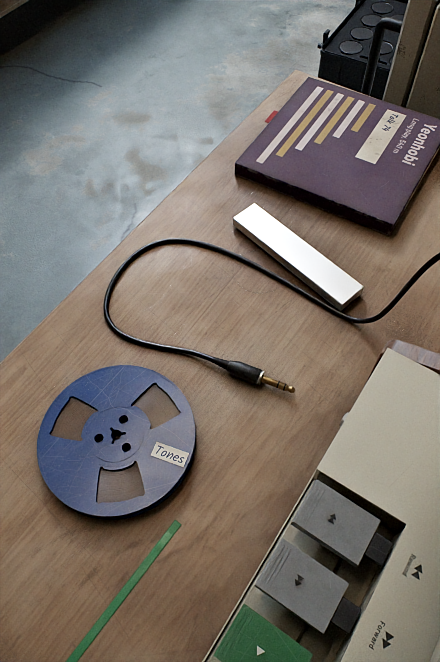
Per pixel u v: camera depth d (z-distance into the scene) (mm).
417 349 371
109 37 2295
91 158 1879
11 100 2070
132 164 1857
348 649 274
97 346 479
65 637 358
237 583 374
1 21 2387
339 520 312
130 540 390
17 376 465
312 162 577
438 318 488
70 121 1992
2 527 397
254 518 397
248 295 506
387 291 505
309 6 2400
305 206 566
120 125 1973
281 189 572
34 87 2112
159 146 1905
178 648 353
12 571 381
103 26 2344
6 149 1915
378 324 486
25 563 383
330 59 1902
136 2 2449
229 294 507
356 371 461
